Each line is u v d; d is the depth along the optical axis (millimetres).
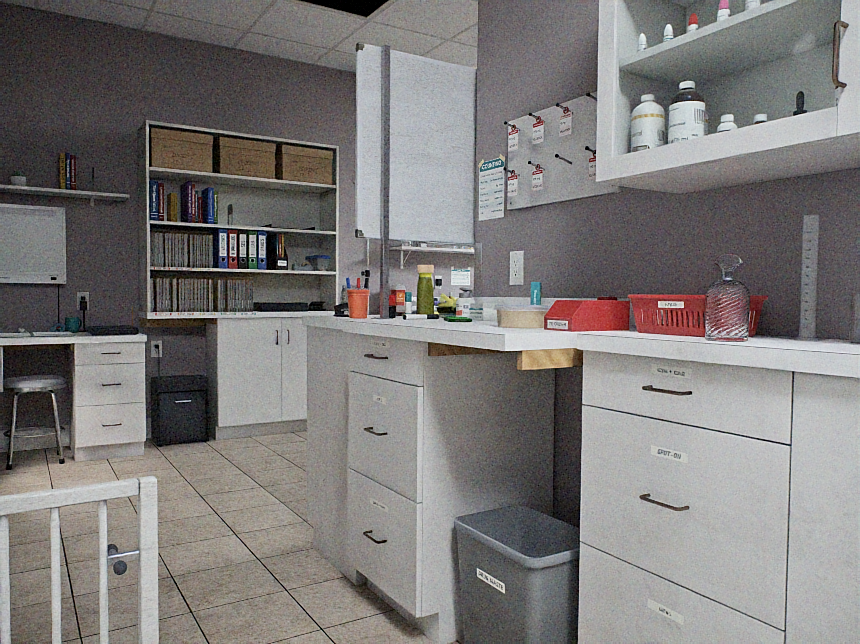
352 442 2224
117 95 4469
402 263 5651
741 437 1230
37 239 4192
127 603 2176
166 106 4631
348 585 2325
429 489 1887
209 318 4640
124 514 3051
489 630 1769
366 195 2313
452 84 2478
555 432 2142
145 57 4549
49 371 4325
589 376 1554
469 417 1950
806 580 1132
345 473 2386
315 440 2622
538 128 2126
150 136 4299
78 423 3914
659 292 1788
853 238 1373
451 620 1946
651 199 1806
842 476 1080
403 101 2373
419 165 2418
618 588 1489
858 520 1061
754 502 1210
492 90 2396
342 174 5338
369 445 2116
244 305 4667
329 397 2498
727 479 1256
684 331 1464
